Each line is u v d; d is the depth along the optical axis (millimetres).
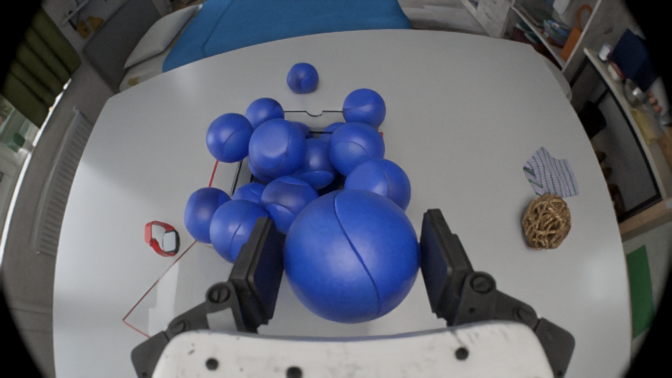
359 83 554
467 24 1907
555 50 1048
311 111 533
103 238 468
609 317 256
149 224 380
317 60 605
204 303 82
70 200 544
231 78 619
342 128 301
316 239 105
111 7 998
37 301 552
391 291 102
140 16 1300
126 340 359
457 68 554
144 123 608
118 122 643
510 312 66
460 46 593
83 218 504
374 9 1123
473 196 420
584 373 224
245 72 621
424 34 623
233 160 330
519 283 344
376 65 576
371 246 100
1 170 457
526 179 418
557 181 392
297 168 302
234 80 613
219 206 275
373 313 105
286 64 612
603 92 913
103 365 325
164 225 429
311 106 539
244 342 50
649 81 480
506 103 498
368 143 288
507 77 534
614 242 320
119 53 1196
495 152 450
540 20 1084
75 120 871
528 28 1330
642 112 492
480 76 539
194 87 632
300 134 291
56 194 754
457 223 405
